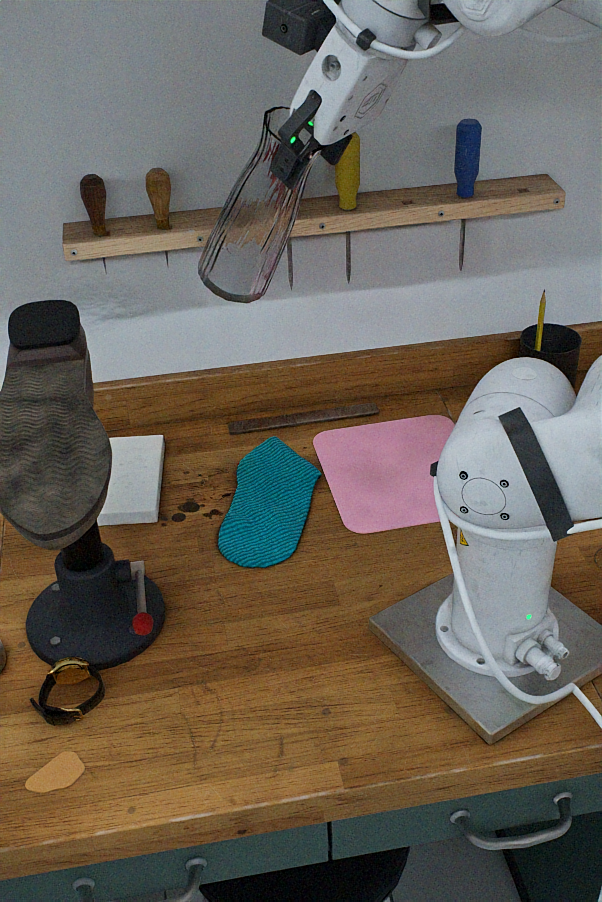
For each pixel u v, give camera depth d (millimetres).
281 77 1211
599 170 1353
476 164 1252
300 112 908
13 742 1001
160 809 935
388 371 1449
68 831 920
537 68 1259
